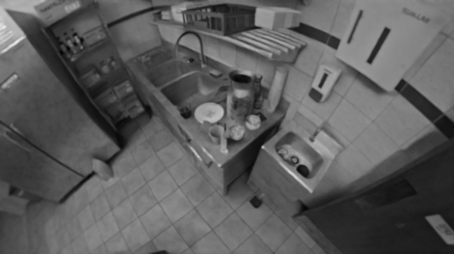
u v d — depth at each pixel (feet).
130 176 5.737
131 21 4.349
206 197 5.221
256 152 4.519
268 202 5.004
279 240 4.304
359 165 2.300
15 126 2.131
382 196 1.453
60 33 2.750
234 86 2.513
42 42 2.033
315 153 2.847
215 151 2.823
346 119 2.120
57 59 2.855
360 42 1.034
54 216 4.647
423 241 0.896
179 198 5.232
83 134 4.285
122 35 4.555
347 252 2.791
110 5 3.310
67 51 2.942
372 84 1.406
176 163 5.966
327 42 1.607
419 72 0.758
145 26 4.903
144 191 5.395
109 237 4.427
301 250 4.035
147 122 7.238
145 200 5.210
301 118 2.961
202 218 4.846
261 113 3.194
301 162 3.139
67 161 4.284
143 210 5.013
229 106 2.919
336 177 3.010
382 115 1.490
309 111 2.740
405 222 1.152
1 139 1.886
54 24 2.188
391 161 1.625
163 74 4.997
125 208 5.043
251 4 2.052
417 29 0.479
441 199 0.651
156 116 7.413
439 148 0.620
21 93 1.918
